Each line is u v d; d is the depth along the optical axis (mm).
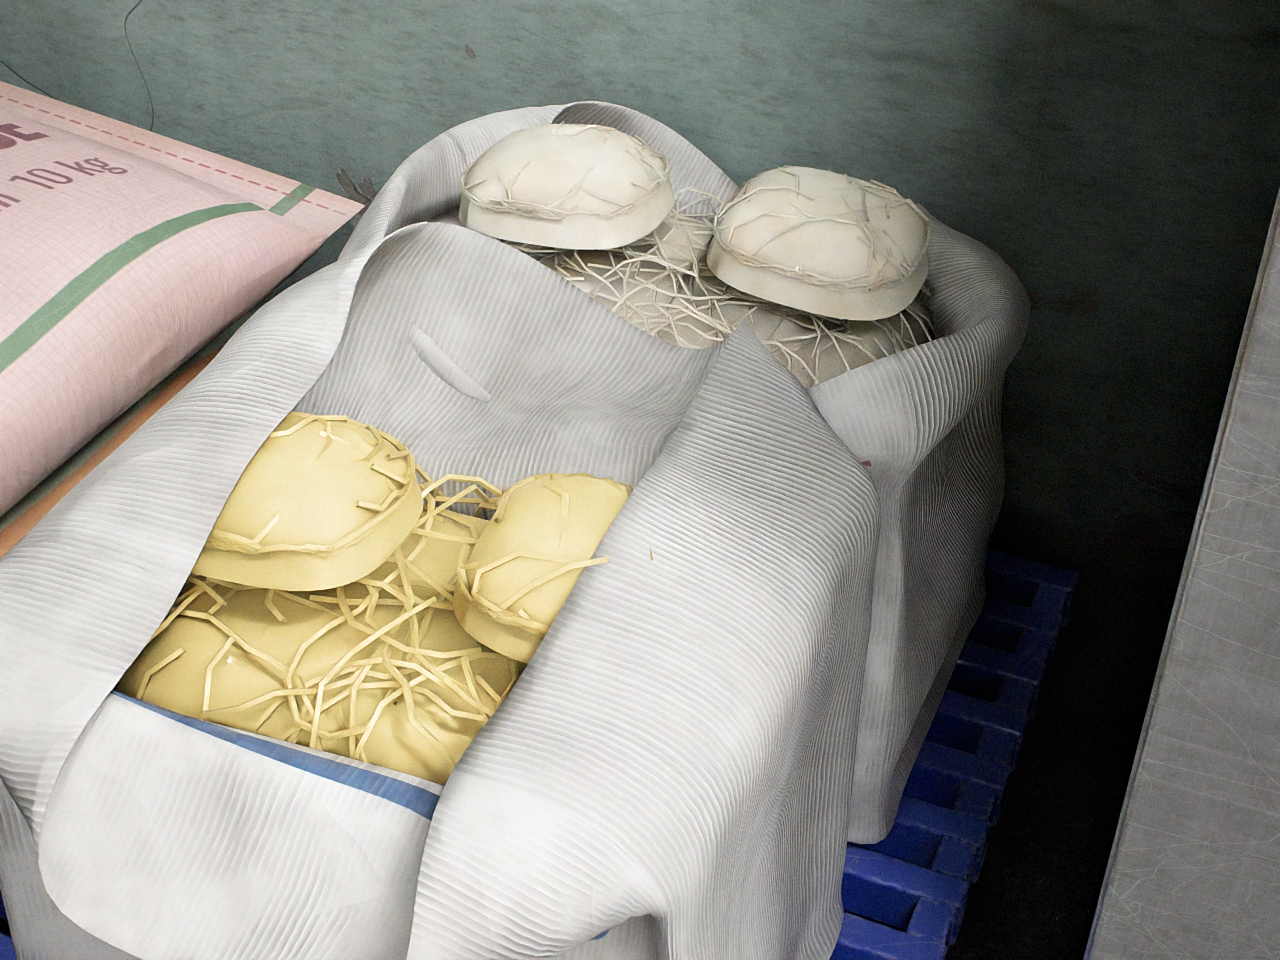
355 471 680
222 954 614
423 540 711
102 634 630
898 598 822
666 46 1010
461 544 730
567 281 813
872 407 771
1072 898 1041
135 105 1174
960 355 785
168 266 956
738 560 648
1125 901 595
